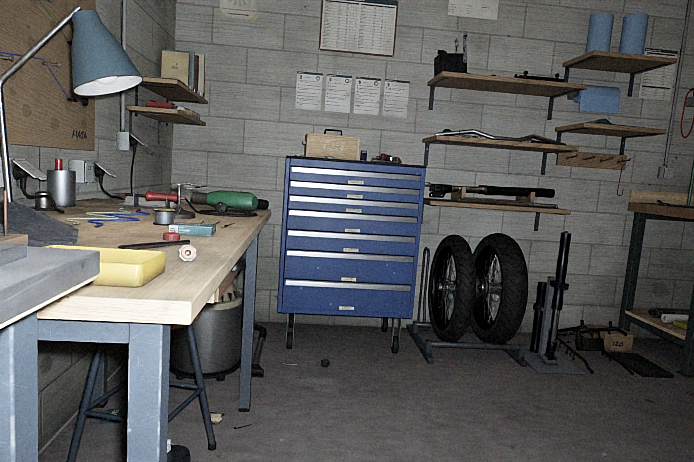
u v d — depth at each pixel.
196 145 2.794
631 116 2.984
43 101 1.368
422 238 2.975
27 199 1.361
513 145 2.622
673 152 3.036
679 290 3.161
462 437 1.793
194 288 0.619
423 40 2.823
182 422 1.757
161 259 0.671
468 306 2.381
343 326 2.979
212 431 1.593
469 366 2.483
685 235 3.115
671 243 3.114
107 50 1.032
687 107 3.006
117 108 1.958
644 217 3.002
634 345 3.019
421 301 3.026
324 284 2.423
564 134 2.964
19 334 0.410
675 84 2.981
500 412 2.010
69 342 1.666
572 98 2.937
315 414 1.884
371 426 1.824
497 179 2.966
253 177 2.844
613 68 2.854
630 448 1.801
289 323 2.838
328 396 2.041
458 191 2.729
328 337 2.763
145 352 0.592
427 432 1.810
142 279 0.603
